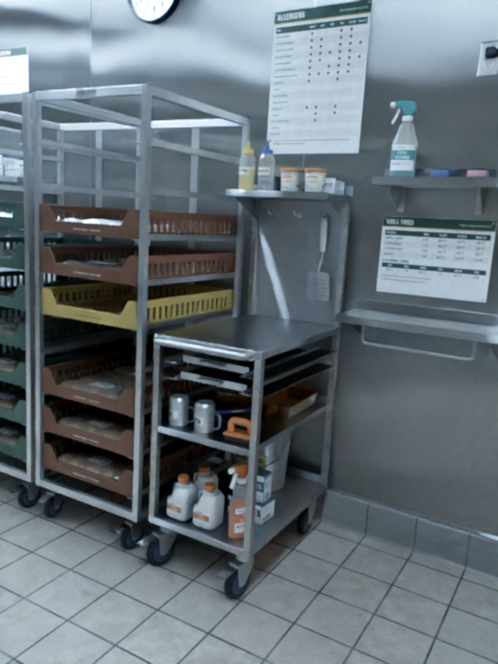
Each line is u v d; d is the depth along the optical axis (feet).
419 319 7.595
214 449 9.286
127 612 6.754
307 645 6.397
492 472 7.711
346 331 8.451
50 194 10.862
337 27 7.949
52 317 9.839
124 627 6.514
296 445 9.101
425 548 8.257
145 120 6.803
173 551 8.000
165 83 9.431
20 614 6.643
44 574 7.370
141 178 6.940
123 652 6.154
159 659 6.084
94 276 7.544
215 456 9.687
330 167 8.256
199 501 7.286
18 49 10.891
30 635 6.333
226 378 7.306
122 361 10.075
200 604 6.956
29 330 8.246
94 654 6.108
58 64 10.486
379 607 7.100
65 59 10.391
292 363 7.440
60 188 8.119
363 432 8.524
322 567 7.830
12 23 10.899
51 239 10.525
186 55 9.174
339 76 8.017
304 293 8.482
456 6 7.225
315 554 8.122
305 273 8.434
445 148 7.482
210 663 6.067
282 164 8.610
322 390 8.760
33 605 6.799
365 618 6.885
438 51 7.384
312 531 8.714
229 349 6.620
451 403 7.852
